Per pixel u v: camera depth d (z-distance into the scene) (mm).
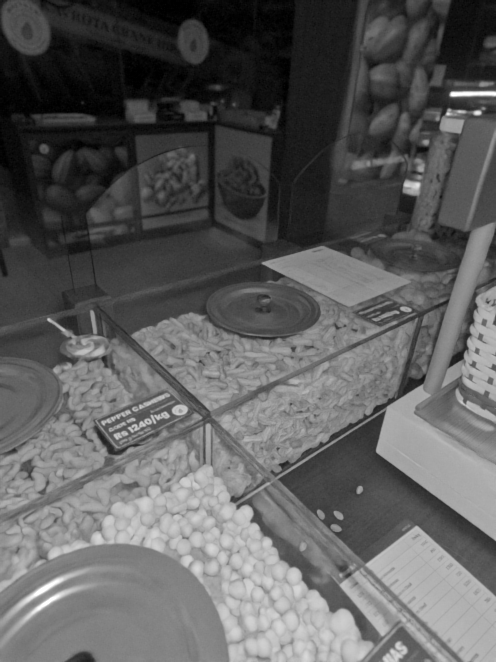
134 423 493
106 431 481
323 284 832
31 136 2748
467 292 613
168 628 328
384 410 832
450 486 630
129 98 3408
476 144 474
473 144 476
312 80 2774
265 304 727
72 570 351
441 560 584
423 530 621
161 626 329
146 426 490
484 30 4662
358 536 608
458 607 536
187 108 3454
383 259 948
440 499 651
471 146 478
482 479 586
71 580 348
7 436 481
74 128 2875
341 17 2509
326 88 2712
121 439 472
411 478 698
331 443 751
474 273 598
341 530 614
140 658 311
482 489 591
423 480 664
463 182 495
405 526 624
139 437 475
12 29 2884
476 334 604
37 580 344
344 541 601
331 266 909
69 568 352
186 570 353
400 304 773
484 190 489
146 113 3236
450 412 645
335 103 2693
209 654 307
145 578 351
